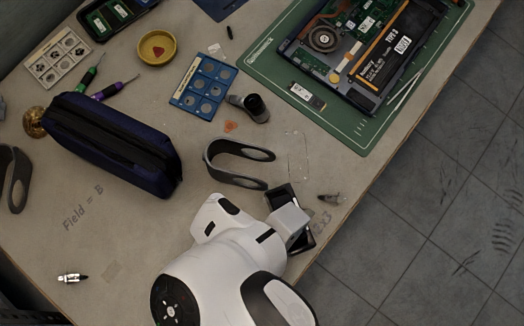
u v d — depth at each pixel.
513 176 1.728
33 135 0.873
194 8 0.988
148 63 0.925
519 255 1.636
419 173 1.710
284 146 0.906
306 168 0.895
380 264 1.604
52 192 0.854
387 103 0.933
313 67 0.943
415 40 0.973
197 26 0.974
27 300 1.061
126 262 0.825
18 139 0.881
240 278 0.495
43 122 0.756
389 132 0.926
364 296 1.569
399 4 1.006
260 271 0.518
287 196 0.843
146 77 0.934
